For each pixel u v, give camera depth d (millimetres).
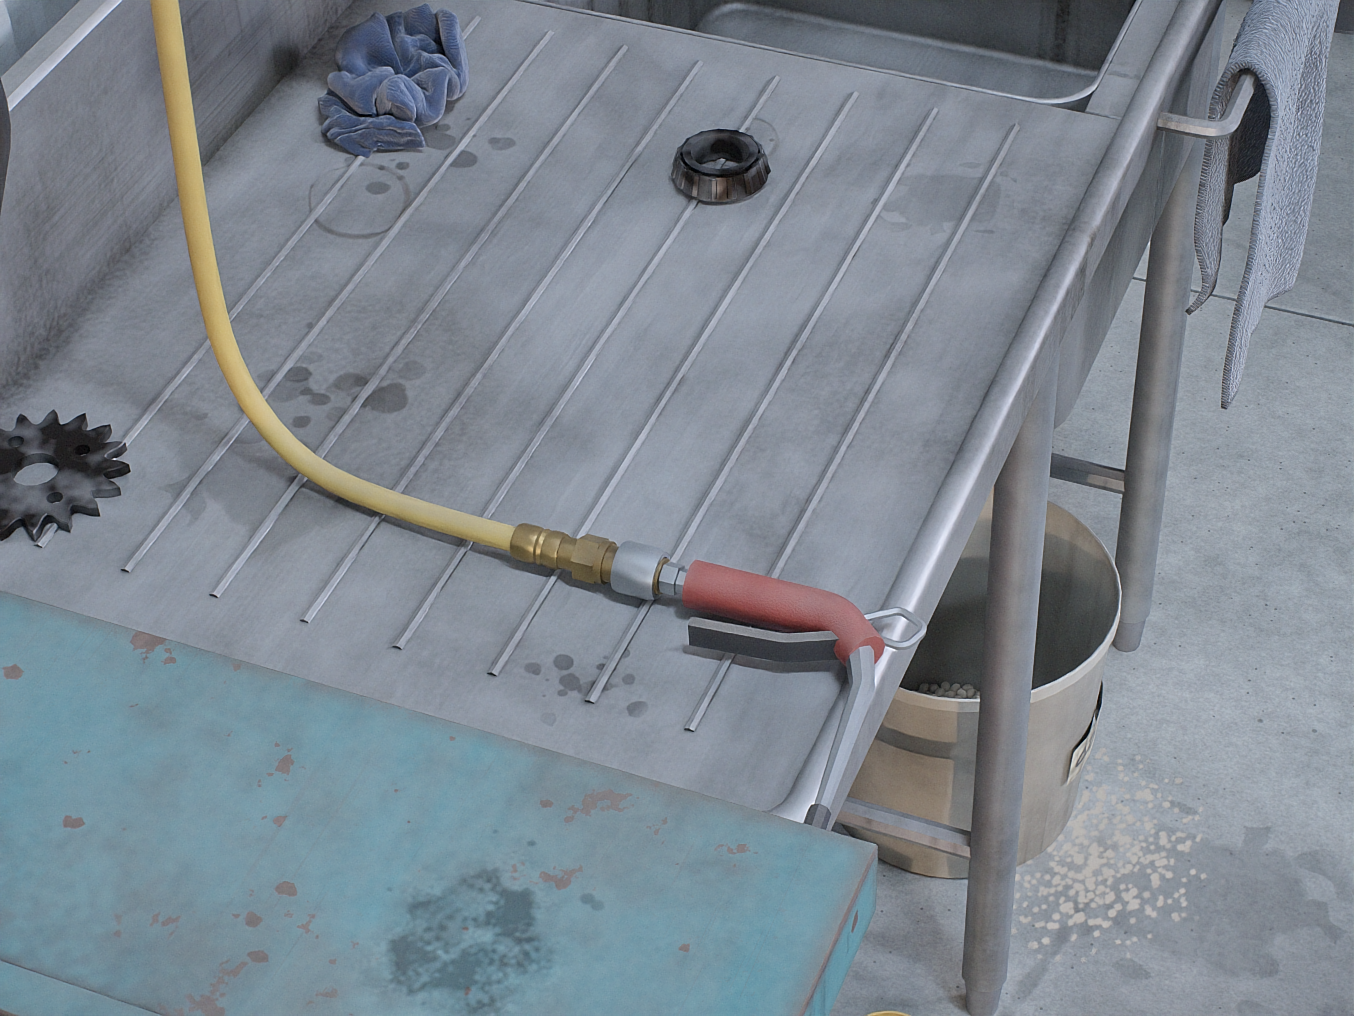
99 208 1522
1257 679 2478
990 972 2155
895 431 1423
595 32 1717
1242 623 2532
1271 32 1729
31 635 1266
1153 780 2392
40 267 1479
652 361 1473
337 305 1517
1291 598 2554
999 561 1847
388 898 1142
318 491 1404
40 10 1547
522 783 1188
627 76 1679
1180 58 1676
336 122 1627
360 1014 1098
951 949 2262
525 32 1720
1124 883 2308
